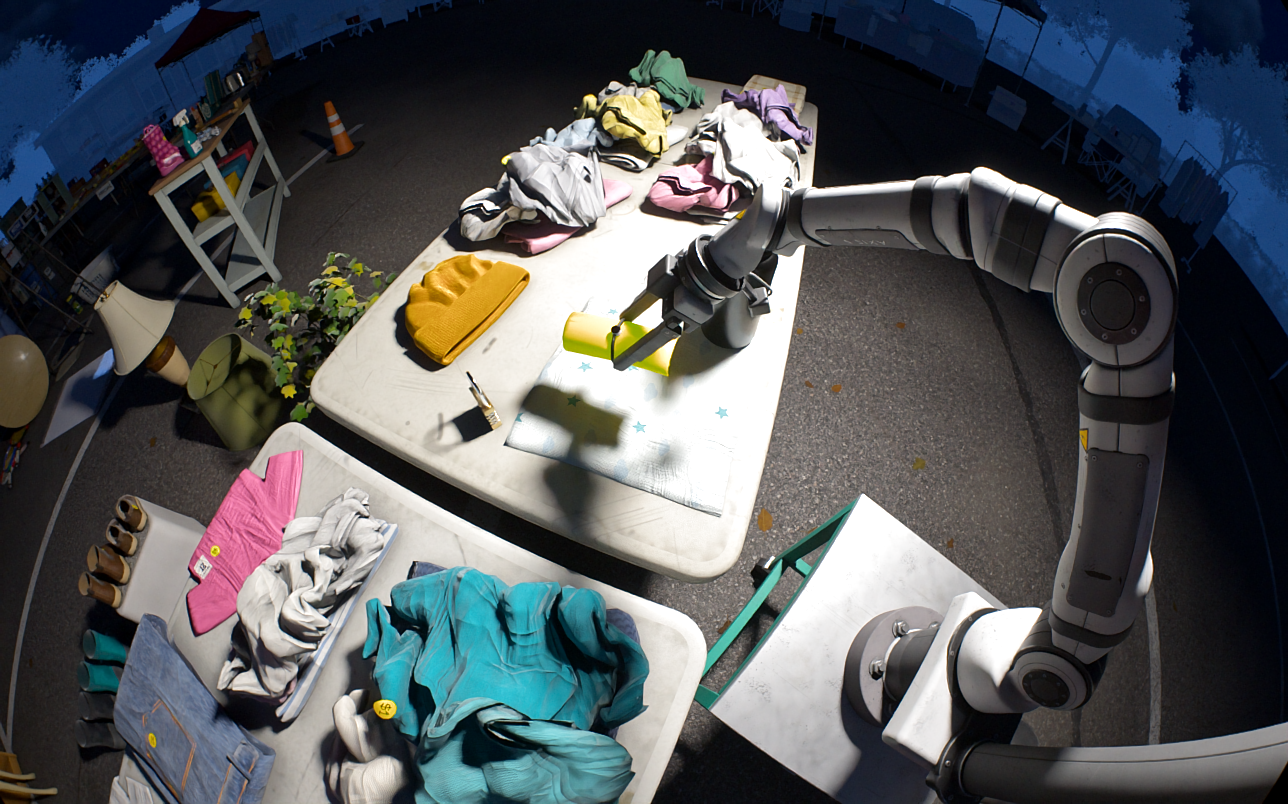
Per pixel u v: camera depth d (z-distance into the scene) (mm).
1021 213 152
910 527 1082
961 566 997
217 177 1165
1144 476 119
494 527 1094
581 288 739
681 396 613
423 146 2489
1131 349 112
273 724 316
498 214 789
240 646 296
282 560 336
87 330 1624
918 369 1419
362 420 582
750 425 588
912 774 340
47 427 1105
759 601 810
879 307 1600
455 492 1146
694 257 391
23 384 1000
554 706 320
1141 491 121
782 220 332
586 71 3424
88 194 1911
